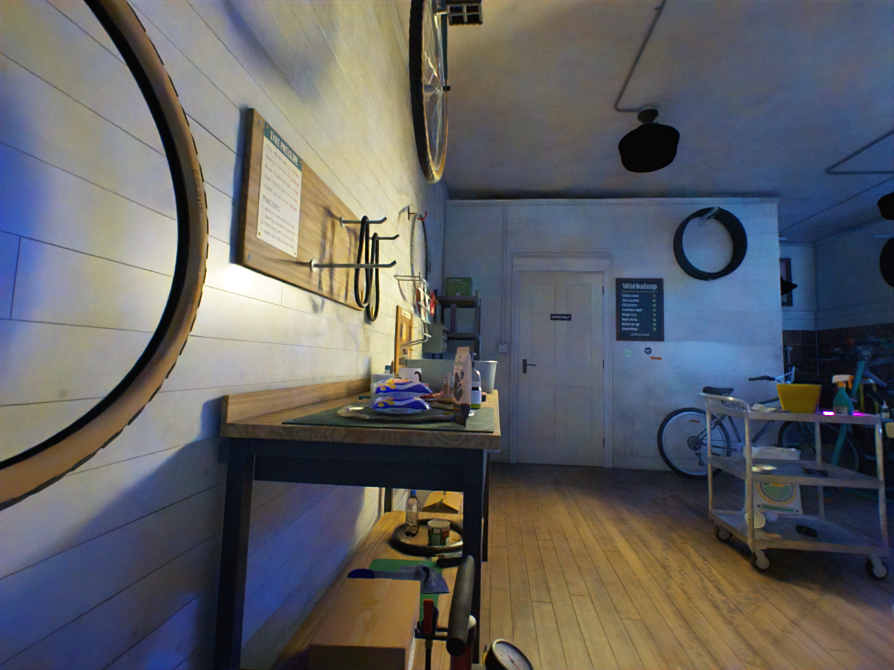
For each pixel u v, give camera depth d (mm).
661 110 3197
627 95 3032
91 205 640
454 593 679
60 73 592
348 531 1813
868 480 2161
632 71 2757
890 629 1731
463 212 4763
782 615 1809
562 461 4419
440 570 1658
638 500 3319
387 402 1111
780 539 2239
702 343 4396
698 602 1891
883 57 2600
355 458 921
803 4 2241
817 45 2519
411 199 2989
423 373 1957
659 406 4378
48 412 584
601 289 4544
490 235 4710
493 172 4314
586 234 4612
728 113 3211
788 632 1692
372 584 1221
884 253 4972
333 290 1546
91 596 652
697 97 3032
